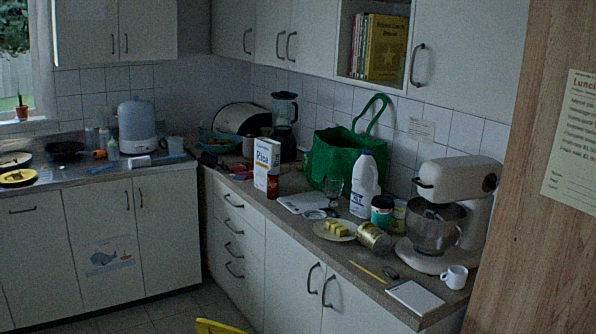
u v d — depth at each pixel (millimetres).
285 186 1983
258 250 1961
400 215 1561
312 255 1572
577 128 821
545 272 932
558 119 858
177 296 2570
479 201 1345
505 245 1023
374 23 1542
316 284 1580
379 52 1601
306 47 1829
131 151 2301
